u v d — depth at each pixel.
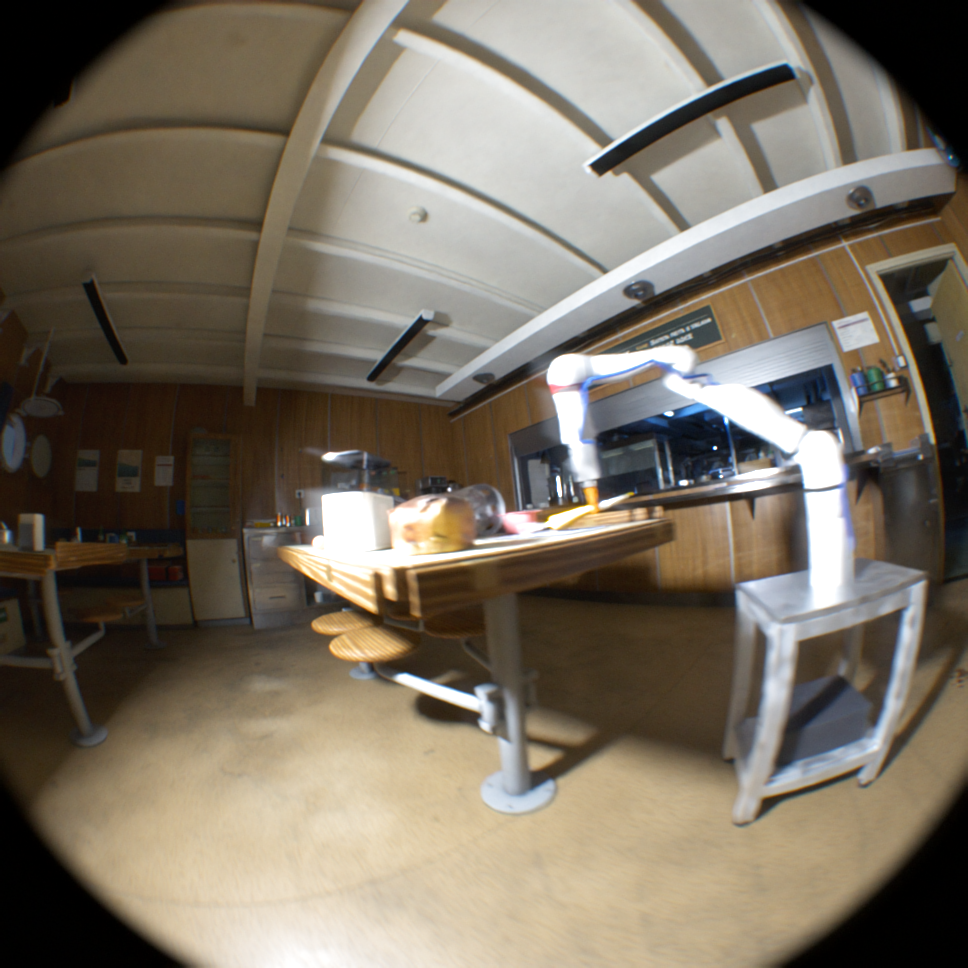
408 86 0.753
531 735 1.025
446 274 2.035
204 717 0.948
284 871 0.331
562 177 1.327
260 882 0.267
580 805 0.622
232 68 0.374
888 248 0.772
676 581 2.296
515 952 0.181
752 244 1.266
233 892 0.199
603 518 1.009
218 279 1.602
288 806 0.581
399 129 0.976
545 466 4.355
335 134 0.922
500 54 0.626
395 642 0.973
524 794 0.692
